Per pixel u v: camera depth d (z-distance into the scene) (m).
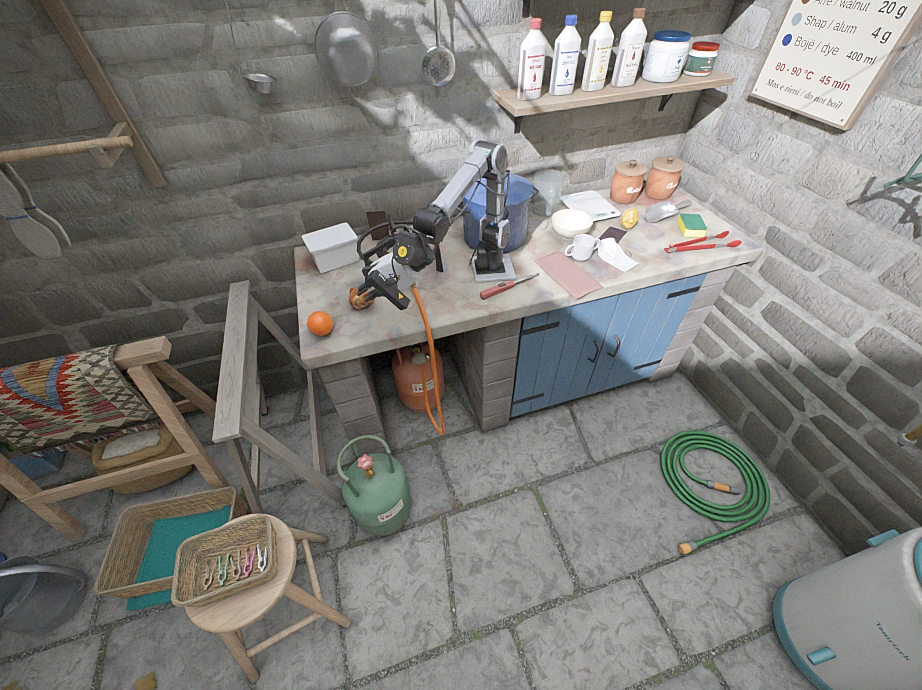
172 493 1.723
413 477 1.739
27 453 1.394
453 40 1.235
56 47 0.996
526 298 1.303
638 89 1.331
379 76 1.241
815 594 1.190
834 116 1.187
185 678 1.302
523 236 1.477
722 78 1.384
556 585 1.450
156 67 1.077
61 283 1.384
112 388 1.313
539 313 1.394
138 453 1.586
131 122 1.127
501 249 1.330
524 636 1.352
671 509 1.618
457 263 1.442
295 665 1.316
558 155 1.613
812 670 1.209
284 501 1.686
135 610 1.435
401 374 1.754
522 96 1.280
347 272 1.424
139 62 1.060
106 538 1.610
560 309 1.413
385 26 1.161
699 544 1.506
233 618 1.028
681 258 1.424
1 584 1.367
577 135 1.577
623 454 1.790
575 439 1.843
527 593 1.436
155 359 1.320
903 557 0.960
